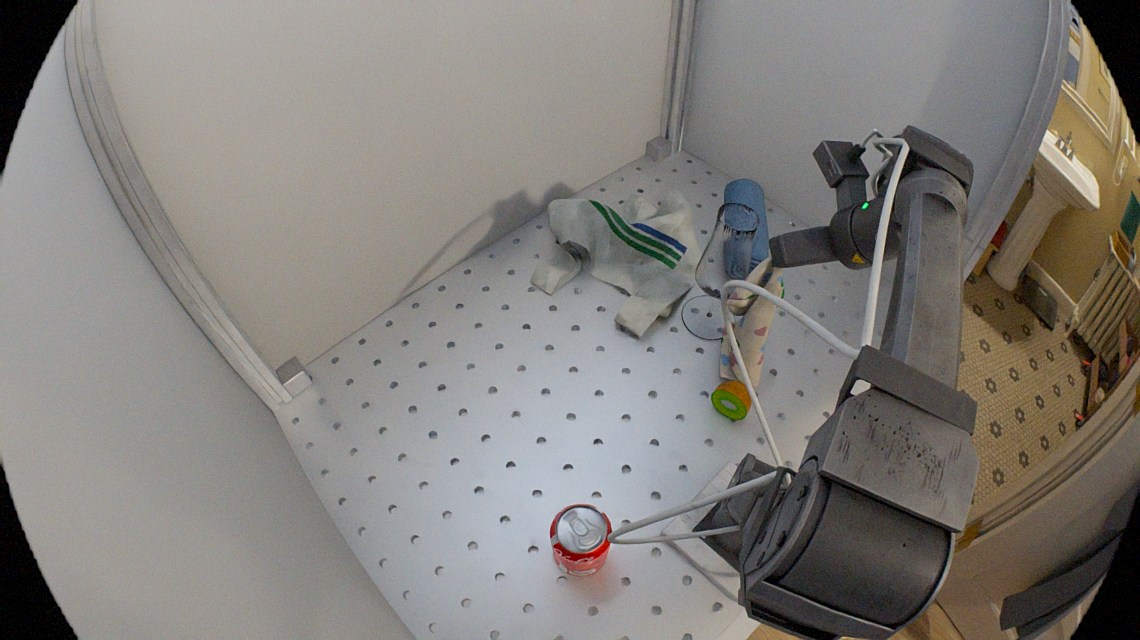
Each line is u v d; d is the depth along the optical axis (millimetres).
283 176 516
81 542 91
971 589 990
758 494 377
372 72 517
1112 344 1438
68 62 186
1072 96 1234
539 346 738
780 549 179
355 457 628
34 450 84
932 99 562
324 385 695
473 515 586
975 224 579
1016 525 810
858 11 570
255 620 199
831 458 183
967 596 1009
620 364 719
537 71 695
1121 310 1319
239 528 272
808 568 171
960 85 509
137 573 122
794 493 203
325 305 680
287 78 444
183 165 406
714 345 737
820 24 636
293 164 517
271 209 528
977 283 2004
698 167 1005
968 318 1868
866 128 688
